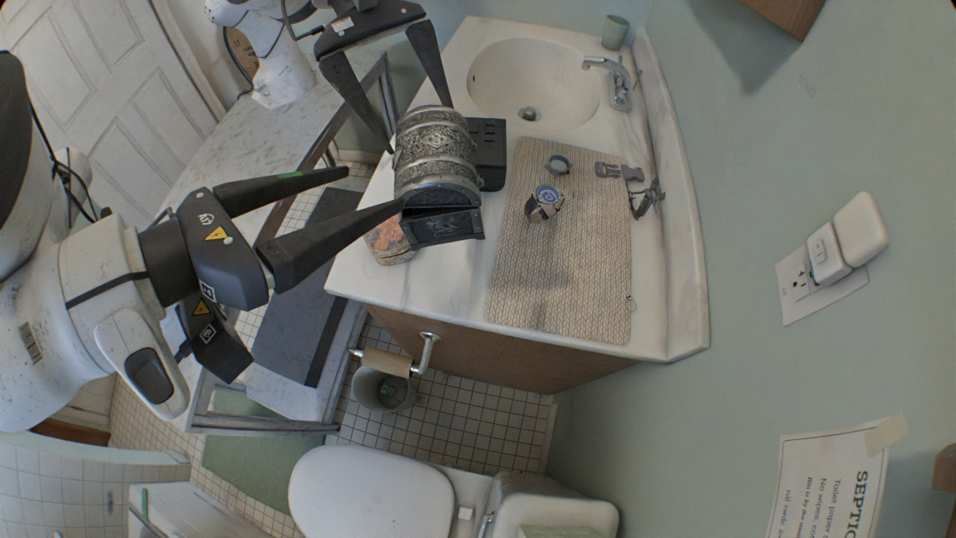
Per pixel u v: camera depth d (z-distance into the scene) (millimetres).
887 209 112
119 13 491
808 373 189
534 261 502
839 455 122
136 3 553
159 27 776
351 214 226
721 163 392
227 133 688
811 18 147
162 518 586
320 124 678
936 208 56
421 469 735
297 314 1072
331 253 208
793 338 220
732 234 356
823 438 147
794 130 229
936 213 57
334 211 1245
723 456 274
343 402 1191
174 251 140
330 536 642
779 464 187
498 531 413
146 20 673
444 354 846
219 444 1058
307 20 908
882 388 100
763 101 280
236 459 1044
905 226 92
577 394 936
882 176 113
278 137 666
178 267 143
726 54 352
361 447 755
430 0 828
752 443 236
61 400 70
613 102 658
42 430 439
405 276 494
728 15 323
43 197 64
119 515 498
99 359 94
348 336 1149
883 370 103
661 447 415
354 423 1161
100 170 766
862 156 135
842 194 166
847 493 97
